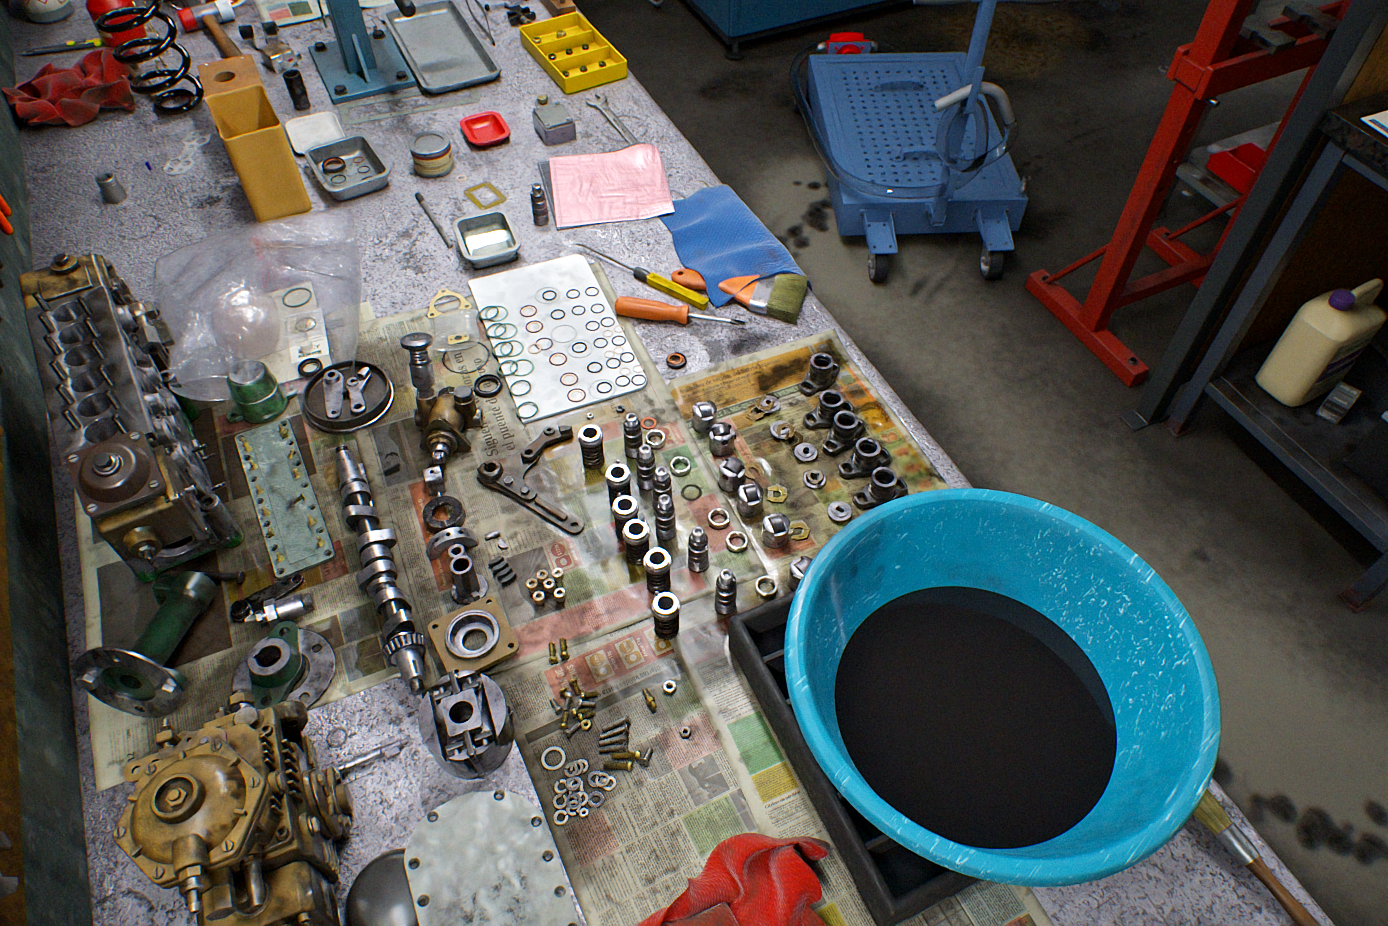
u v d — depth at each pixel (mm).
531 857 909
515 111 1708
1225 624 2108
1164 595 891
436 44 1845
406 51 1792
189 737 786
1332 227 2138
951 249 2891
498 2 1929
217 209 1525
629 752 975
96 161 1600
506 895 881
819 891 868
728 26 3427
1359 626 2109
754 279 1404
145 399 1012
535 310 1382
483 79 1752
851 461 1210
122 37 1810
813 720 811
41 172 1579
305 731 993
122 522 921
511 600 1090
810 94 3230
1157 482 2350
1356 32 1672
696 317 1368
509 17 1882
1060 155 3200
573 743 987
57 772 918
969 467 2372
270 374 1232
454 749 932
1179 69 2057
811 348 1341
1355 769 1909
